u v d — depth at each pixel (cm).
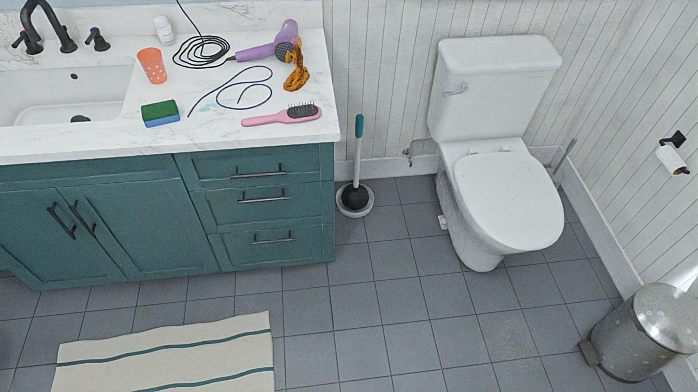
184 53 145.0
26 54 141.9
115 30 147.7
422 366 170.0
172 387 161.8
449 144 186.2
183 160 127.6
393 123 201.2
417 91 188.2
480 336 178.1
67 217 140.7
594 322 183.4
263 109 129.3
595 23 173.0
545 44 166.8
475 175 169.3
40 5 130.6
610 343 162.6
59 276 168.5
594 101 200.4
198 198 141.9
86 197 134.6
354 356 171.5
